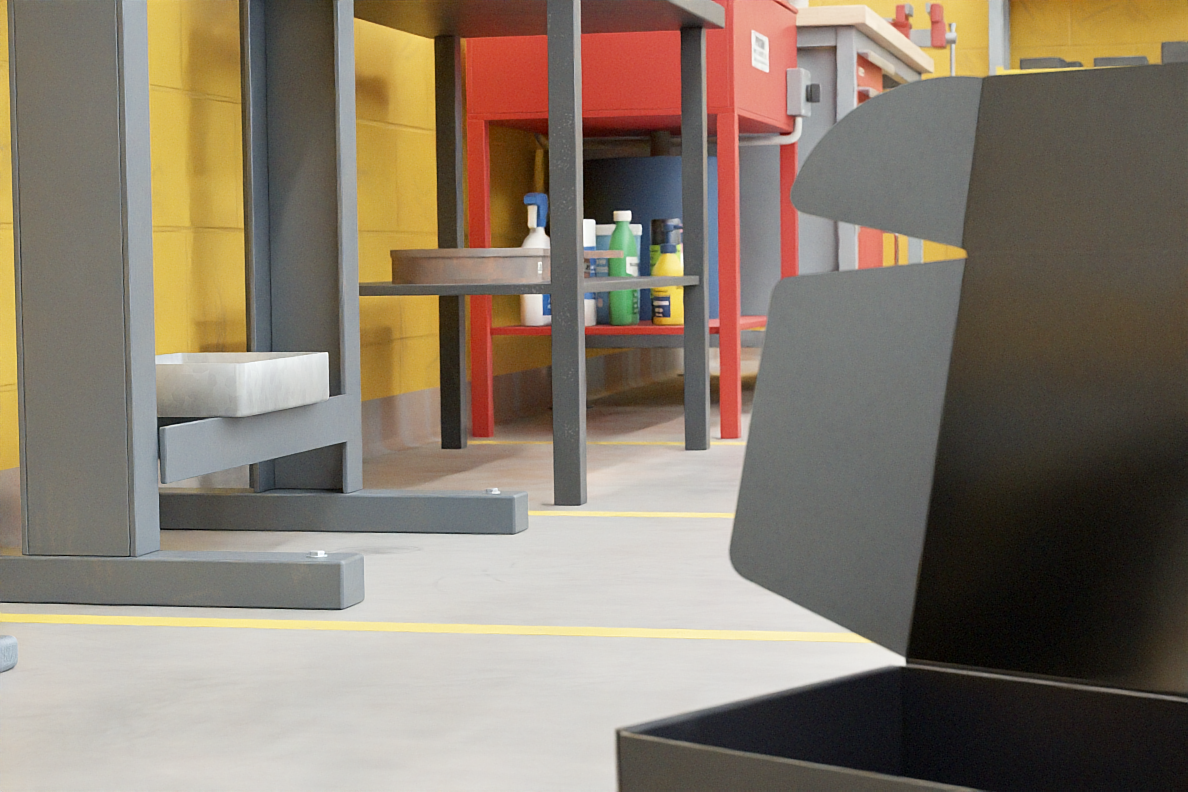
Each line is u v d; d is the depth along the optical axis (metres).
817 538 1.402
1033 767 1.344
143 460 2.499
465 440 4.480
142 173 2.497
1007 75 1.440
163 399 2.693
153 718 1.871
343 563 2.431
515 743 1.756
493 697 1.941
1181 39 7.617
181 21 3.514
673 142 5.309
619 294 4.719
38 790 1.621
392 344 4.473
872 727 1.381
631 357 6.473
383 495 3.110
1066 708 1.328
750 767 1.166
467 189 4.953
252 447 2.773
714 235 5.106
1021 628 1.354
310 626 2.327
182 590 2.469
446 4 3.874
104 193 2.468
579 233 3.407
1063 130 1.407
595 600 2.479
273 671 2.077
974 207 1.439
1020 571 1.363
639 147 5.338
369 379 4.344
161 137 3.444
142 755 1.732
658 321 4.714
